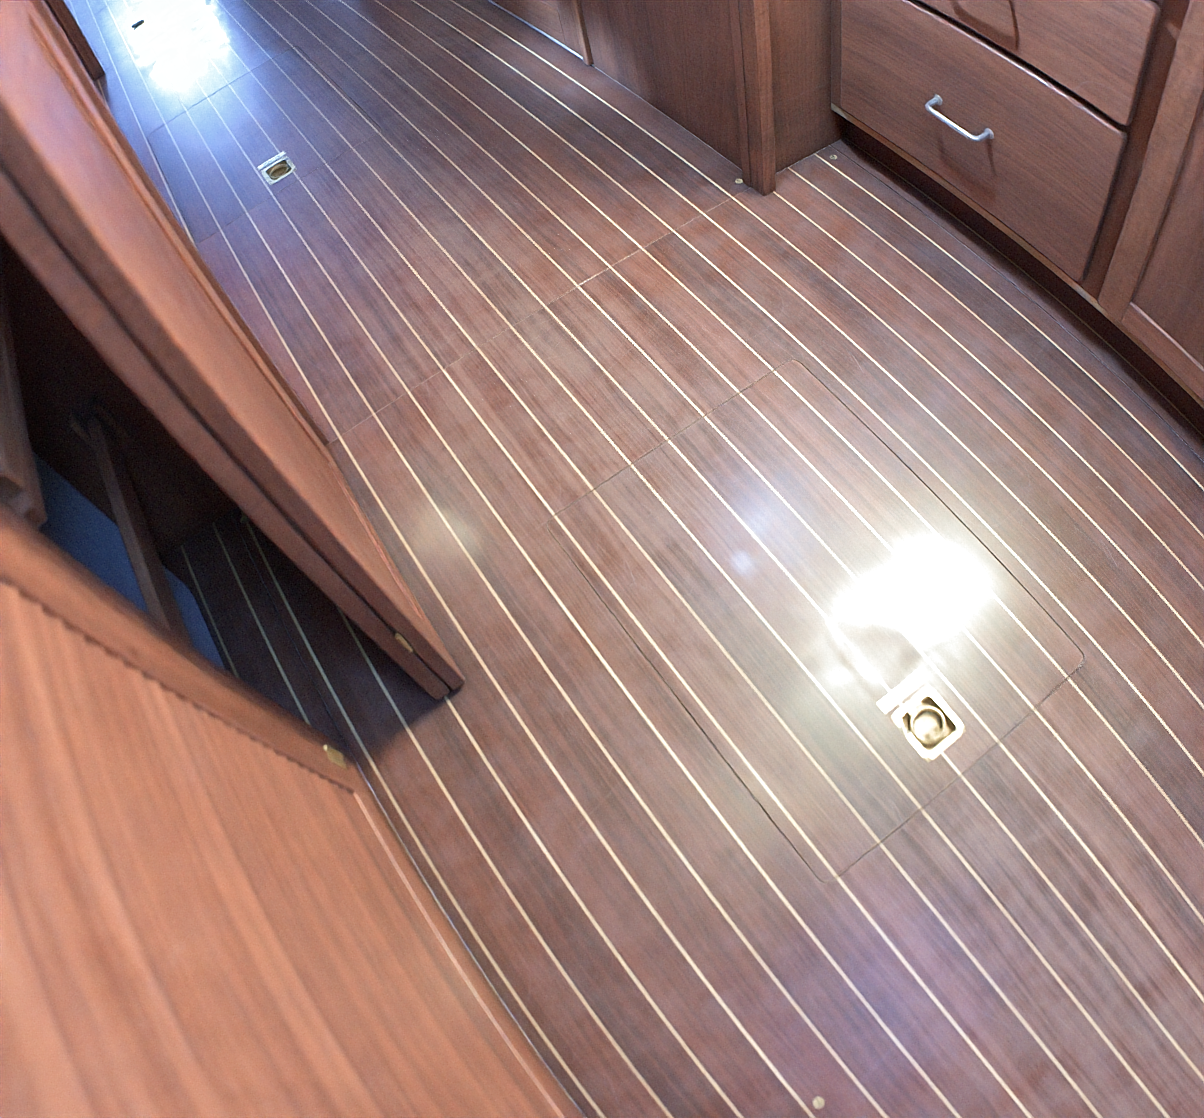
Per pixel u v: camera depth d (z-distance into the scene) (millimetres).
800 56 1313
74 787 408
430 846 1056
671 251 1446
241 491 673
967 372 1258
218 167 1793
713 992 930
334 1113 415
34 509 573
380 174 1664
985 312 1304
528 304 1435
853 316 1333
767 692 1088
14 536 537
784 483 1218
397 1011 621
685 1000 930
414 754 1115
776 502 1206
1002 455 1187
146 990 346
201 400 587
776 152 1462
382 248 1556
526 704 1126
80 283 463
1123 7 774
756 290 1382
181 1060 328
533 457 1296
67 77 643
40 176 397
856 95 1334
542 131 1649
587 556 1210
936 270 1355
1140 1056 789
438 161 1653
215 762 634
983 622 1084
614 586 1184
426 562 1242
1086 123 952
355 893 736
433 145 1682
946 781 1001
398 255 1540
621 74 1661
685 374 1325
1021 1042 834
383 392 1395
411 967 726
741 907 972
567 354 1374
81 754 439
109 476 986
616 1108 877
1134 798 943
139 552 927
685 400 1303
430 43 1888
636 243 1465
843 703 1067
